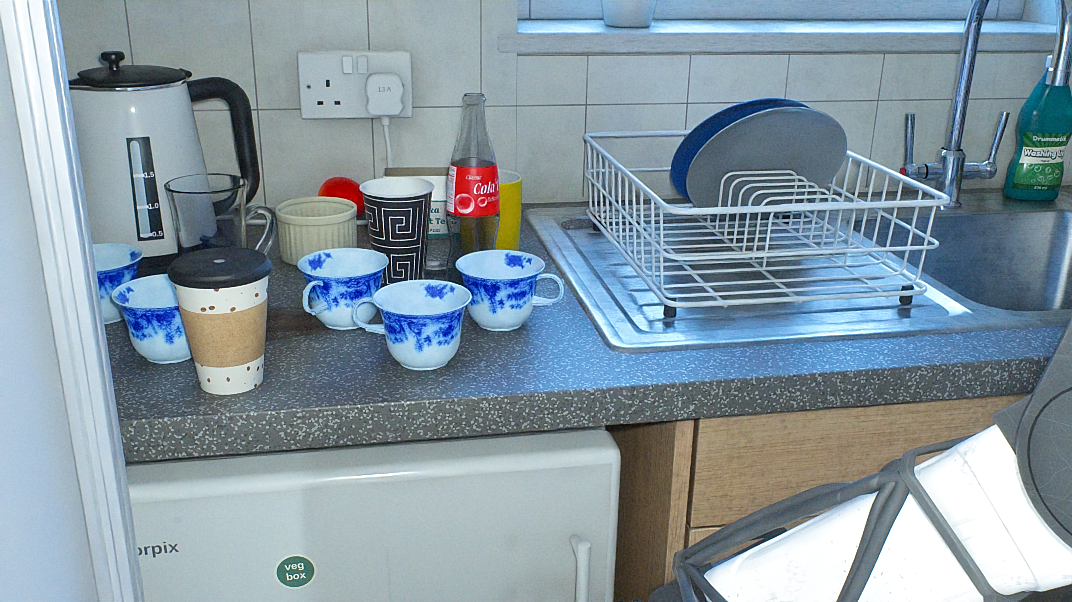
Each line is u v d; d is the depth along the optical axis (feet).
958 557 1.170
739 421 3.134
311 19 4.235
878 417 3.232
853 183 5.002
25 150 1.505
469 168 3.419
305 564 2.894
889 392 3.044
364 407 2.725
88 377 1.648
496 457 2.921
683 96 4.671
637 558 3.629
